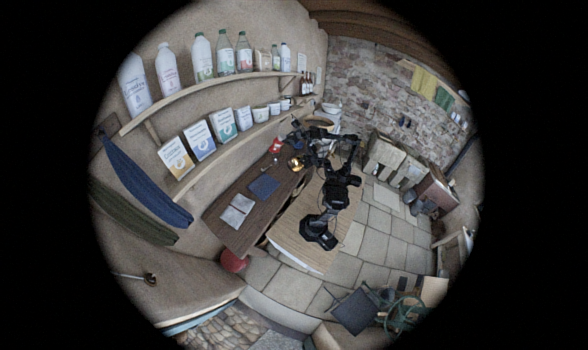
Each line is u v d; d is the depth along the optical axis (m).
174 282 0.235
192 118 0.416
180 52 0.155
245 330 0.443
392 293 0.462
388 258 0.946
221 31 0.163
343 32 0.699
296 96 1.087
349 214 0.774
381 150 1.548
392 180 1.734
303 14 0.378
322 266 0.546
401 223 1.256
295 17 0.384
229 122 0.494
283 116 0.761
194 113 0.412
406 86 0.849
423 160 1.209
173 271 0.300
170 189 0.331
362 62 1.075
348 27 0.477
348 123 2.146
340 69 1.419
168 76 0.141
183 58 0.189
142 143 0.223
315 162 0.681
